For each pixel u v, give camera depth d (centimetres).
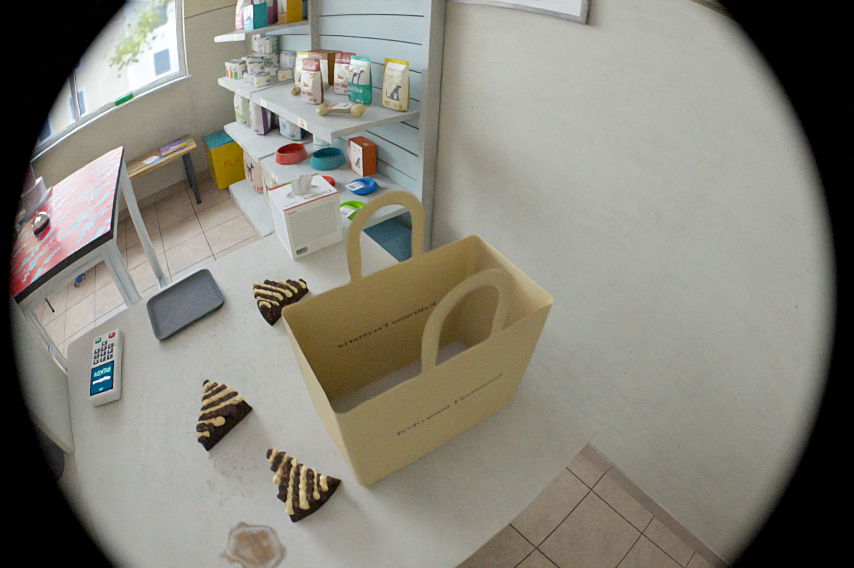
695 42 43.6
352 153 145.8
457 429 50.3
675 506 92.2
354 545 39.4
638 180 71.6
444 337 61.7
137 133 201.1
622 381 98.3
